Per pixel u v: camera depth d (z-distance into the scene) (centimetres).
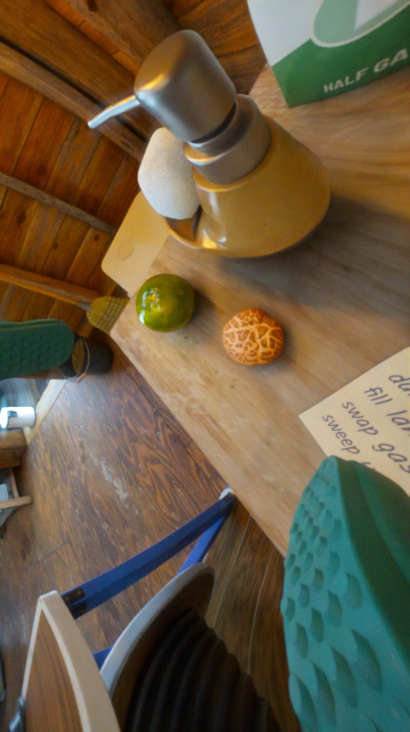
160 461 104.7
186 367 22.4
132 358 28.2
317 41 11.7
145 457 111.8
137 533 104.9
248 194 10.6
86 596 31.5
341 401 12.2
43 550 165.8
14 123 90.9
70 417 168.4
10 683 170.6
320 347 13.9
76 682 20.4
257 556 54.1
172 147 13.1
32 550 178.6
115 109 11.0
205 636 39.9
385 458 10.0
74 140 103.8
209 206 13.0
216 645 38.9
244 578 54.8
